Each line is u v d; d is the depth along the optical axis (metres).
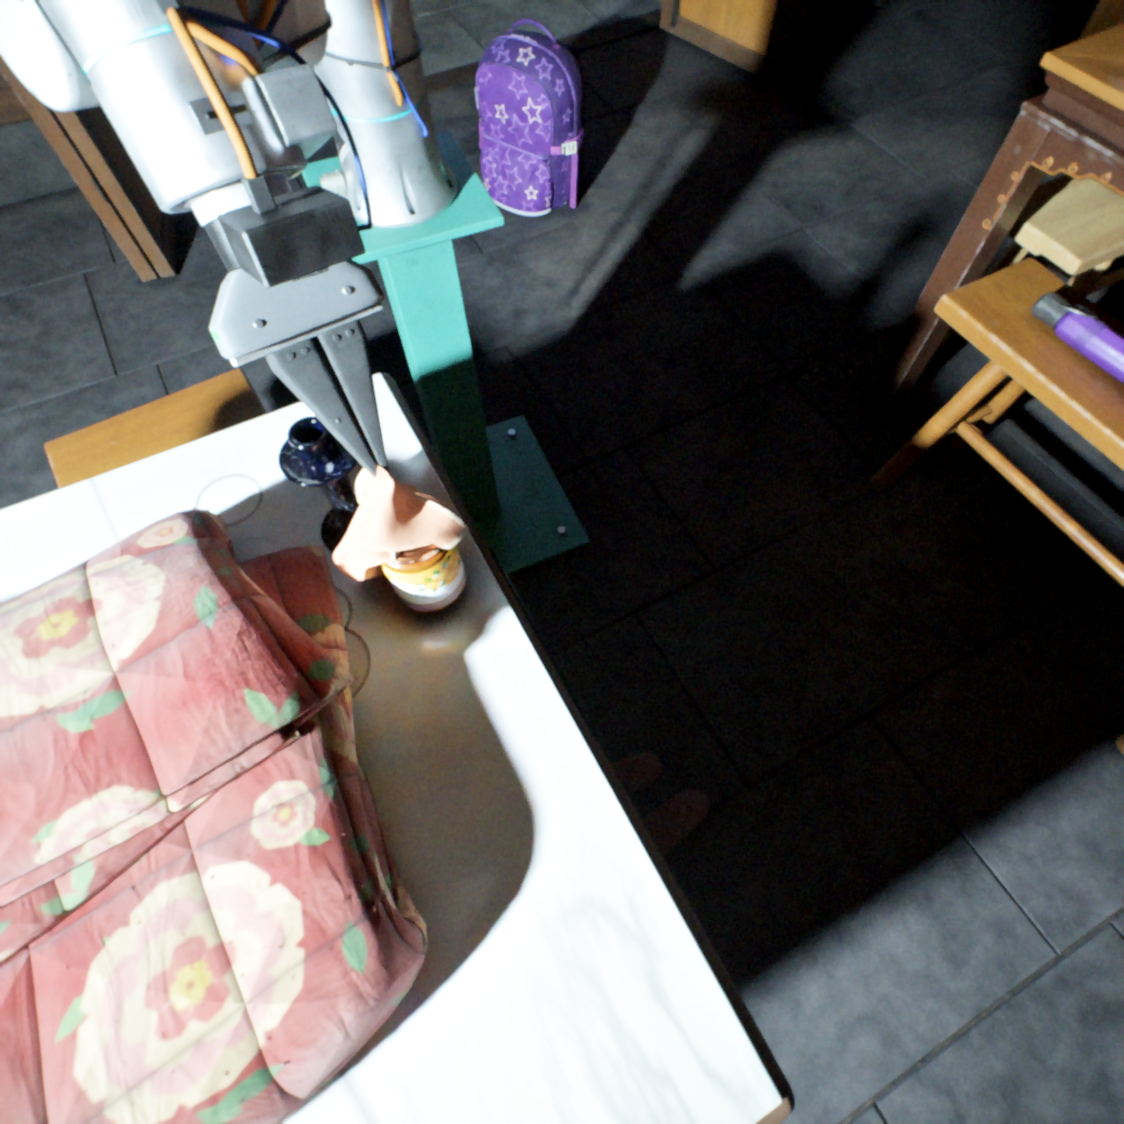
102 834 0.461
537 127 1.946
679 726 1.336
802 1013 1.106
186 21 0.377
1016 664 1.397
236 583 0.532
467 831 0.549
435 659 0.623
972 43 2.625
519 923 0.517
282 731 0.497
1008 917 1.173
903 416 1.727
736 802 1.265
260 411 1.198
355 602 0.653
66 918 0.459
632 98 2.482
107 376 1.817
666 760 1.304
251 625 0.512
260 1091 0.417
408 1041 0.482
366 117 0.798
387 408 0.776
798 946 1.151
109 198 1.829
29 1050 0.424
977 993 1.120
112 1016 0.431
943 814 1.254
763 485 1.626
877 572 1.504
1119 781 1.283
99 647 0.503
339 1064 0.445
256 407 1.203
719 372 1.811
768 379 1.797
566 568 1.516
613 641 1.427
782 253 2.048
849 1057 1.079
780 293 1.961
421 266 0.985
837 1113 1.046
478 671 0.617
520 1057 0.477
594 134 2.372
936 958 1.143
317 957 0.439
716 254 2.050
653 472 1.648
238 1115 0.414
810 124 2.385
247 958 0.440
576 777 0.570
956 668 1.393
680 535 1.557
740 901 1.185
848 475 1.638
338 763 0.511
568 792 0.564
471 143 2.351
